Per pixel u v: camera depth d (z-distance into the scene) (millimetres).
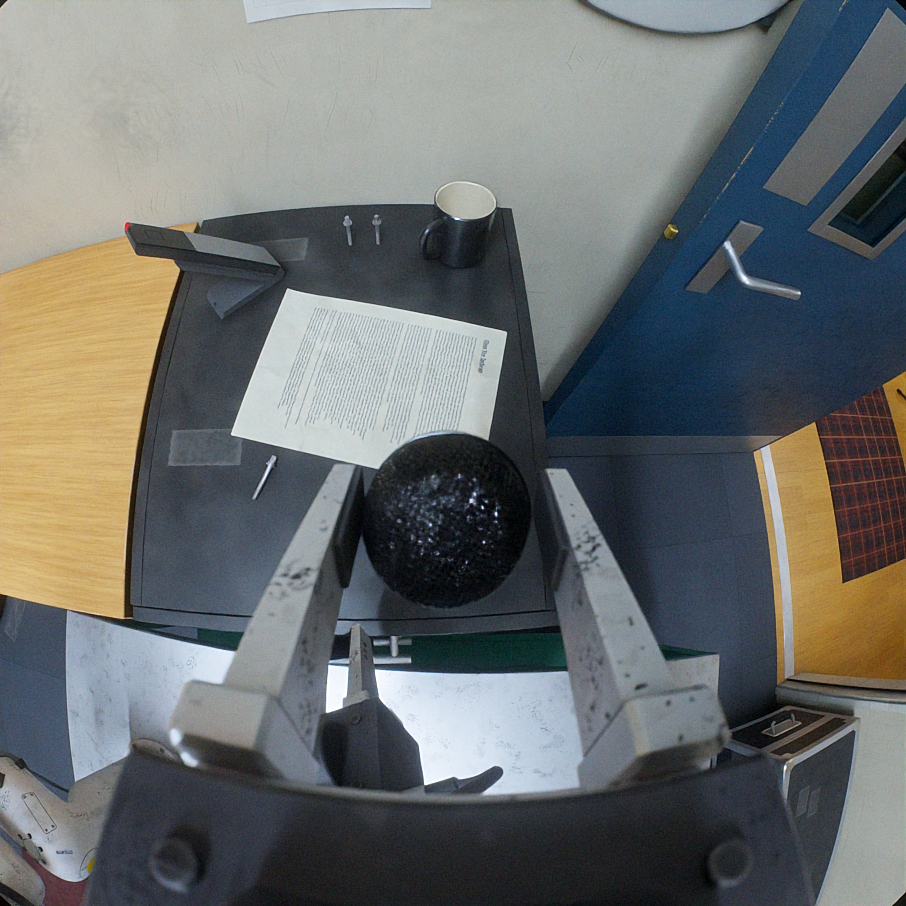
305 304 539
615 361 819
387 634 436
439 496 106
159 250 369
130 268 542
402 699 548
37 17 157
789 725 970
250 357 512
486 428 509
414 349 532
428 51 380
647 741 50
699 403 1034
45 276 530
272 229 577
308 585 82
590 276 821
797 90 238
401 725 210
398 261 572
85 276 534
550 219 673
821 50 182
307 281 552
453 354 534
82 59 256
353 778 157
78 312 513
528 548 472
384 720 192
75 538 420
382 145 518
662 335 722
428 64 398
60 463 445
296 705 67
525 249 748
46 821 199
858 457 1614
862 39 145
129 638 526
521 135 509
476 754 531
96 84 302
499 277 578
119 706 488
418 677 560
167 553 432
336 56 373
